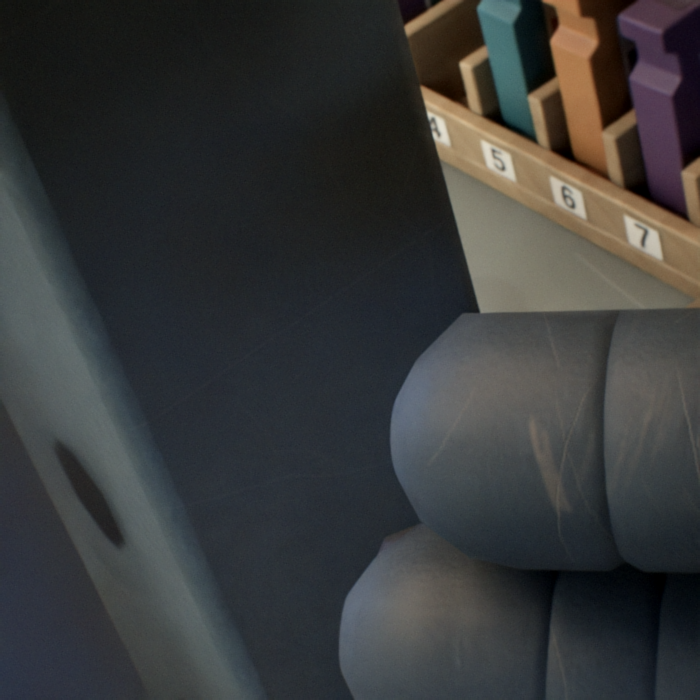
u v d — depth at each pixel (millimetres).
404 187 157
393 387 166
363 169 153
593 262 579
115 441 154
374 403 165
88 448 164
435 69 632
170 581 168
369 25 147
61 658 344
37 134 133
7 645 331
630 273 571
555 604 106
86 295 142
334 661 177
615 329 96
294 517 165
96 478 168
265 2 140
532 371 95
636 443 93
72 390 156
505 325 98
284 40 143
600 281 572
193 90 139
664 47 514
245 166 145
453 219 162
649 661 104
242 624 167
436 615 107
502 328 98
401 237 159
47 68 131
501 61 588
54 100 133
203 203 144
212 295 149
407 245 160
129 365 147
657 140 542
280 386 158
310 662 175
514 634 105
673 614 105
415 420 98
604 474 94
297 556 168
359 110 150
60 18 130
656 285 564
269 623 169
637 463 93
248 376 155
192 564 161
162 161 140
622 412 93
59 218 137
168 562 164
